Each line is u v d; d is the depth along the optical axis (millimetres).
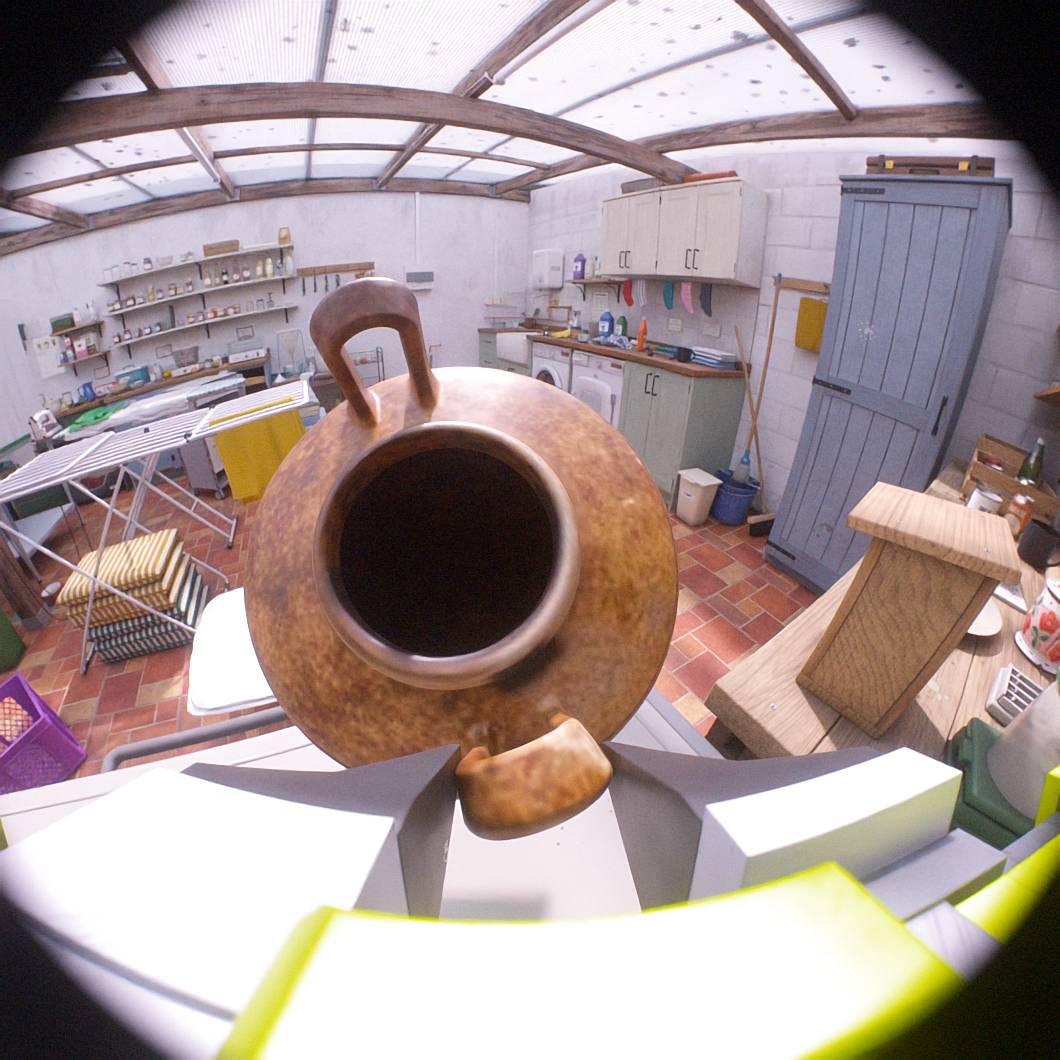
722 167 1846
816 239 1575
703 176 1802
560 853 255
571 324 3597
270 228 2717
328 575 121
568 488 146
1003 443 1029
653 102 1310
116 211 1855
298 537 138
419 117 1231
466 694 125
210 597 1674
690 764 63
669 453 2411
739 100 1095
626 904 217
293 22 657
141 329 2477
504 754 75
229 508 2461
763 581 1908
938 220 798
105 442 1163
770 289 1957
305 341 3447
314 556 121
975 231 702
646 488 160
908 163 822
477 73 1133
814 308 1696
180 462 2884
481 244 3771
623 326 2947
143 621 1245
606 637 137
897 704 254
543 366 3333
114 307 2216
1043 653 290
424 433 137
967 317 847
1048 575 432
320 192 2728
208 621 919
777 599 1782
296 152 1895
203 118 832
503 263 3996
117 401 2346
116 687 1131
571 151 2231
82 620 1080
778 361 2089
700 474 2320
